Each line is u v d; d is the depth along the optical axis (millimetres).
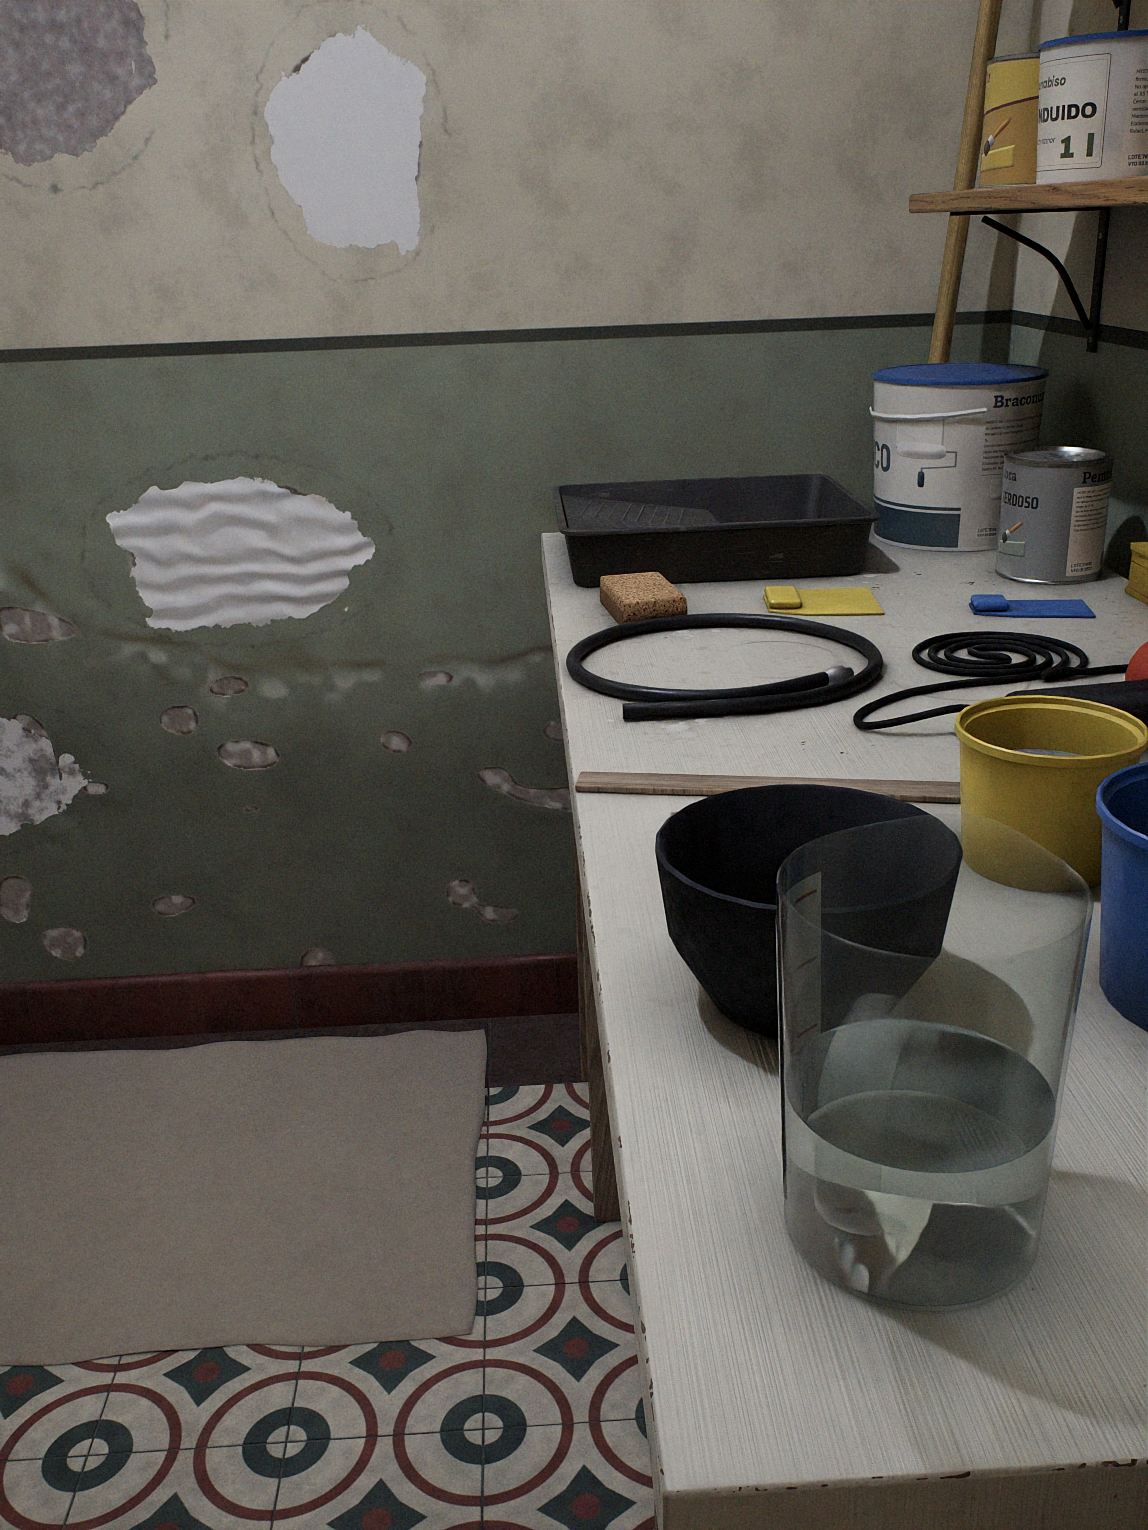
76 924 2060
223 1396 1459
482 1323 1543
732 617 1303
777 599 1353
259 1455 1386
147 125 1679
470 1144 1842
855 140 1724
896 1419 444
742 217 1751
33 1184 1796
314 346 1781
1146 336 1426
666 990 696
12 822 1998
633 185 1730
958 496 1542
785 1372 464
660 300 1782
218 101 1674
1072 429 1626
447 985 2114
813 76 1696
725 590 1440
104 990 2088
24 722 1946
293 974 2097
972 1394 452
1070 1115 589
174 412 1802
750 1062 634
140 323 1760
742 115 1708
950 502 1546
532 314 1780
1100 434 1549
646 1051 646
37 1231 1711
